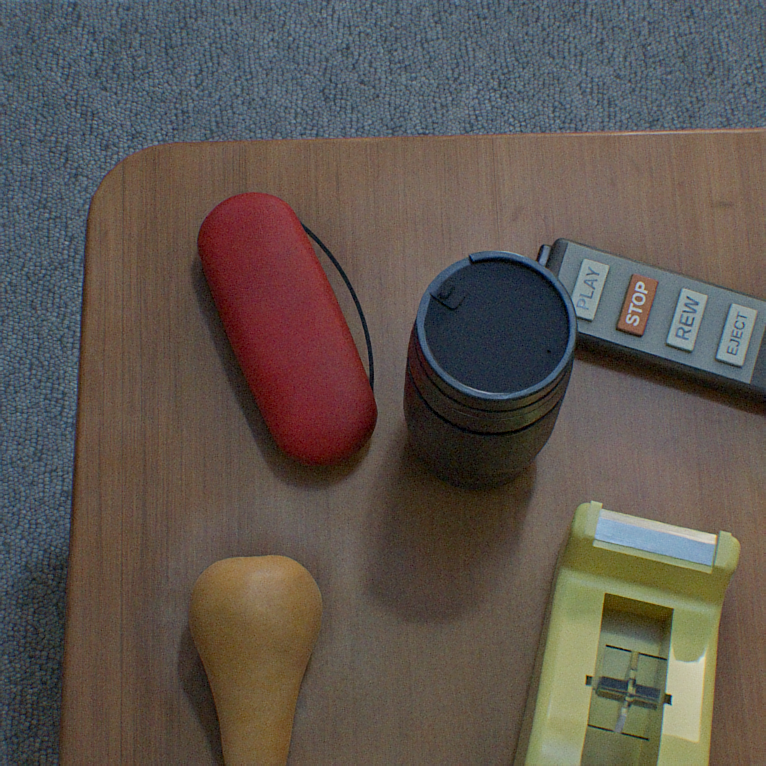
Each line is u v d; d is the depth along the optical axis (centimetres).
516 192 113.7
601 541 99.6
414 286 111.6
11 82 163.2
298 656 100.3
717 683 104.7
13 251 158.3
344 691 104.1
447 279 94.3
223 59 164.3
